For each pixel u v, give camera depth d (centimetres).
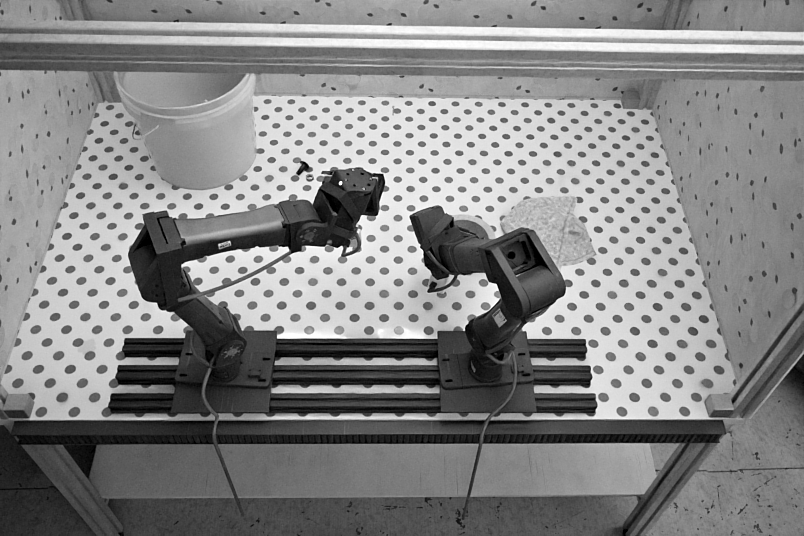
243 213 128.0
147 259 123.6
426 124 208.6
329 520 220.1
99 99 208.8
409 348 161.6
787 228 142.3
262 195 190.9
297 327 167.5
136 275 123.5
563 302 173.7
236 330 143.8
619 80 211.6
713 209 174.3
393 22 196.0
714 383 162.1
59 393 156.1
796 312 131.7
